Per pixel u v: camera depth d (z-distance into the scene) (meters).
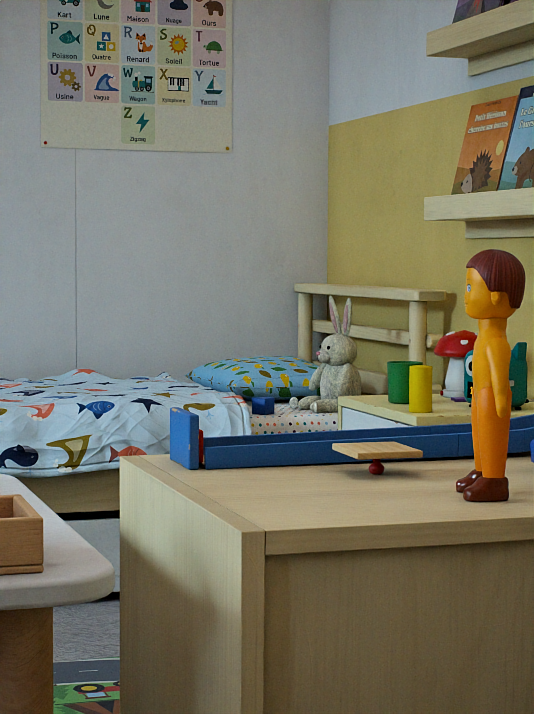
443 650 1.092
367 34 3.651
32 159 3.692
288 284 3.922
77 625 2.820
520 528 1.096
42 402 3.034
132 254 3.787
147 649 1.314
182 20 3.784
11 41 3.657
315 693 1.063
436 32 3.002
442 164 3.238
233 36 3.830
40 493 2.947
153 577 1.288
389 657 1.079
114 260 3.774
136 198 3.780
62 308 3.741
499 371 1.141
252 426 3.111
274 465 1.350
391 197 3.518
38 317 3.724
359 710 1.075
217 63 3.820
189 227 3.828
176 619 1.211
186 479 1.270
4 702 1.071
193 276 3.840
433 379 3.300
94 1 3.711
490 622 1.103
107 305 3.776
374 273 3.629
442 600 1.089
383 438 1.381
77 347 3.759
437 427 1.471
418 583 1.082
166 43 3.775
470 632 1.098
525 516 1.098
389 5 3.514
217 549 1.088
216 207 3.847
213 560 1.099
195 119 3.812
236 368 3.445
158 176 3.794
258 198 3.880
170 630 1.231
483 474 1.169
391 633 1.078
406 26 3.418
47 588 1.023
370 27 3.631
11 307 3.701
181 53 3.789
